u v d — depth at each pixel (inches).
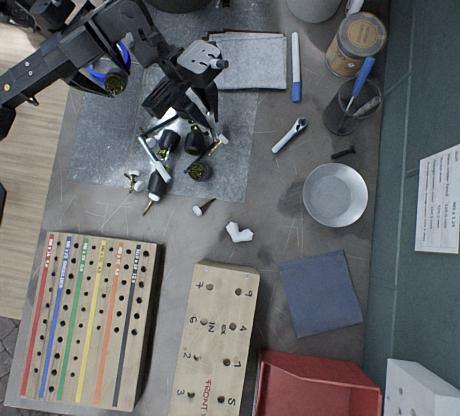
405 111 22.22
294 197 25.08
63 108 29.31
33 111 29.27
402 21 24.55
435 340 16.08
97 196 25.12
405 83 22.76
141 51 16.26
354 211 23.91
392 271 21.14
